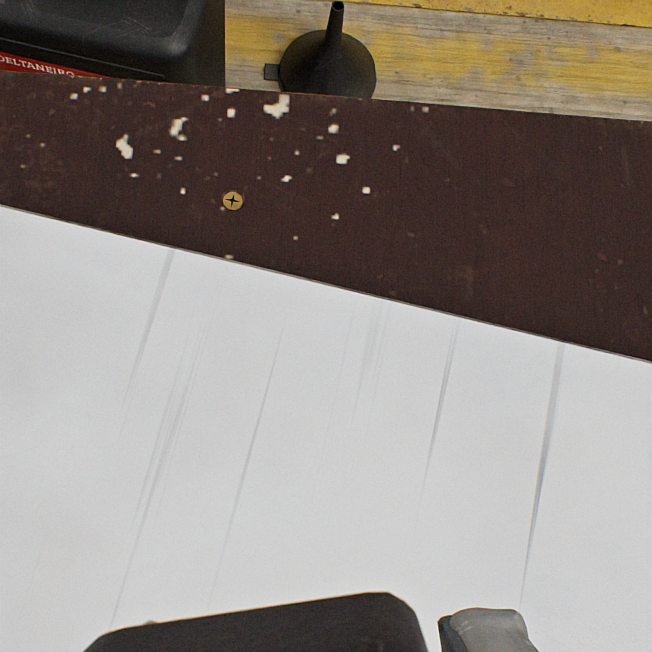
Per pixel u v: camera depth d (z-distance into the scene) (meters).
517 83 1.341
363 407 0.306
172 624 0.068
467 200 0.352
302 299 0.318
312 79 1.268
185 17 1.010
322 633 0.061
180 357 0.307
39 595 0.279
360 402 0.307
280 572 0.287
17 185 0.341
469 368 0.314
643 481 0.305
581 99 1.340
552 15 1.382
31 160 0.345
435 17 1.369
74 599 0.280
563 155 0.362
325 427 0.303
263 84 1.309
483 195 0.354
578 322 0.339
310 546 0.290
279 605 0.069
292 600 0.284
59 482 0.291
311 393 0.307
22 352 0.304
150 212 0.341
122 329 0.309
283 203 0.346
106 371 0.304
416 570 0.290
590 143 0.365
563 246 0.349
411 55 1.343
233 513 0.292
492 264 0.344
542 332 0.336
